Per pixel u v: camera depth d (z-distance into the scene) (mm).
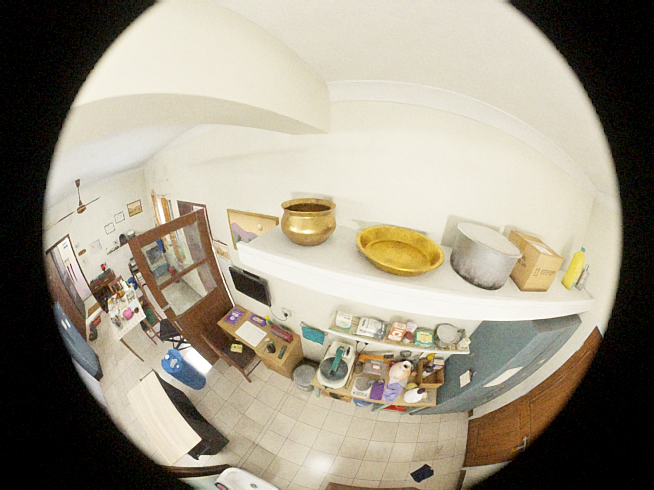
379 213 861
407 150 692
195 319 1355
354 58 378
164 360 867
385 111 648
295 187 968
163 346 1365
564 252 371
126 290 1275
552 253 295
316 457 612
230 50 165
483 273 439
